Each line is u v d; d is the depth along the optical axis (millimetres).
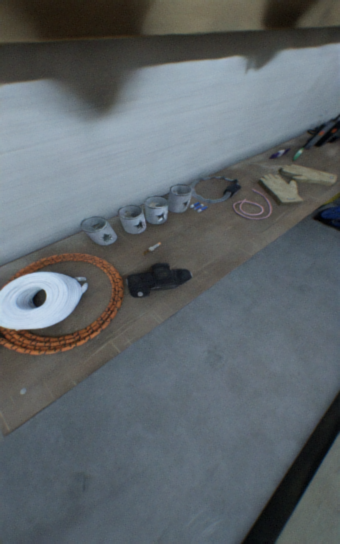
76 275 348
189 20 193
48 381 250
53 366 261
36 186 270
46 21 141
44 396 241
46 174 262
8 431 221
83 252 380
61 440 686
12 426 223
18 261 365
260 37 270
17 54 153
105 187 358
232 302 1014
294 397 771
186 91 277
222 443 687
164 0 168
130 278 254
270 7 230
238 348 878
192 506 600
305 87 465
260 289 1063
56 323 296
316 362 848
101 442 685
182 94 277
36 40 146
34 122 201
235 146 524
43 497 607
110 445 680
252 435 701
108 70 199
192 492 617
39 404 236
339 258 1202
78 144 251
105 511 592
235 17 216
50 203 313
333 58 425
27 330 289
